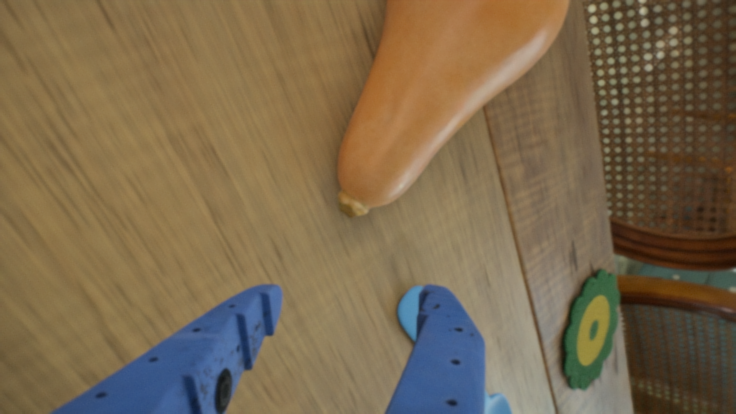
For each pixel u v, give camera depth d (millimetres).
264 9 167
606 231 391
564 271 350
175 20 148
